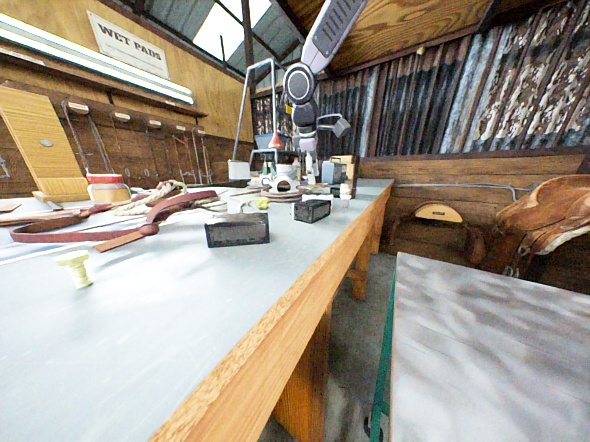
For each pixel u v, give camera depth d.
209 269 0.203
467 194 1.666
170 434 0.091
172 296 0.162
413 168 1.824
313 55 0.289
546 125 1.420
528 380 0.219
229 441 0.163
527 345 0.259
